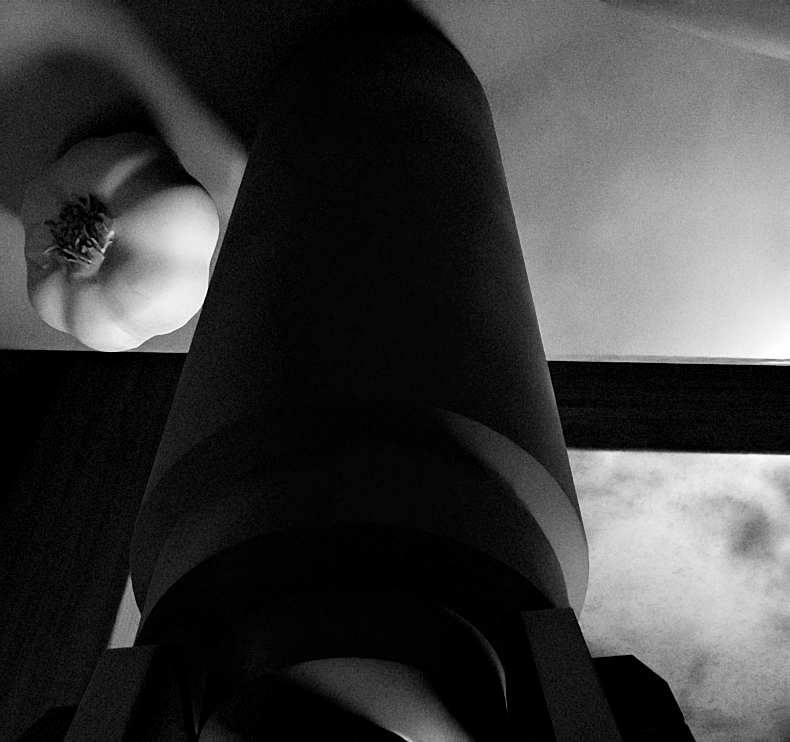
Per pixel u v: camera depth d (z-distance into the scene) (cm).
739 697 46.7
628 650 45.1
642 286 27.9
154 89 25.1
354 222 15.0
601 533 41.6
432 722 10.3
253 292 14.1
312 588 10.6
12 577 35.3
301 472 10.8
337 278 13.6
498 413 11.9
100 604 34.4
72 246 23.5
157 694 9.5
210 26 24.3
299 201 16.0
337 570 10.5
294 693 10.0
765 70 24.8
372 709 10.2
